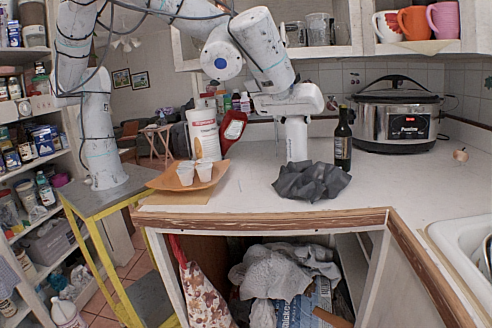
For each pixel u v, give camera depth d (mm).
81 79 659
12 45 902
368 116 777
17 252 899
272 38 479
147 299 962
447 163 651
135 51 4560
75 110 1259
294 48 745
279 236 1336
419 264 327
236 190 651
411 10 550
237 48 502
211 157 813
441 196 479
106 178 768
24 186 1008
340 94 1052
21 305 778
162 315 933
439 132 1009
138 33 4184
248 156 931
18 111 914
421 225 397
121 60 4656
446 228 361
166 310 953
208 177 671
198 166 673
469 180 523
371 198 526
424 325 316
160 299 964
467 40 456
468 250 357
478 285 228
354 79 1021
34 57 1106
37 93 1042
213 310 708
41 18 1003
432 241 346
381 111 737
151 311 896
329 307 977
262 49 486
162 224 560
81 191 761
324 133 1100
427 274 299
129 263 1647
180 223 550
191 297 677
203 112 762
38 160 1060
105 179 766
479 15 413
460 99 846
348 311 945
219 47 490
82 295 1229
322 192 517
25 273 919
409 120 699
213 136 803
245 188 658
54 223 1117
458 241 343
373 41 675
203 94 996
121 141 4304
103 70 725
